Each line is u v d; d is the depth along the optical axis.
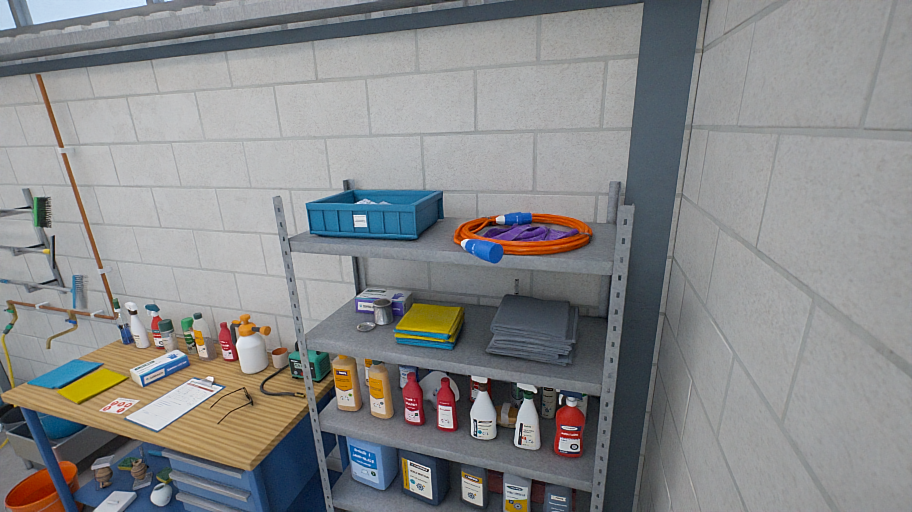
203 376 1.986
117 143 2.091
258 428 1.623
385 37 1.502
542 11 1.317
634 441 1.690
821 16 0.595
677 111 1.286
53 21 2.060
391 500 1.680
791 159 0.655
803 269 0.600
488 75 1.433
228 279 2.144
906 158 0.423
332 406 1.662
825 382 0.532
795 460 0.591
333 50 1.579
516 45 1.376
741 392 0.791
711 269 1.017
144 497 2.138
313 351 1.932
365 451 1.689
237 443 1.548
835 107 0.548
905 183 0.422
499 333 1.298
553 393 1.520
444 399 1.464
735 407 0.815
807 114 0.617
